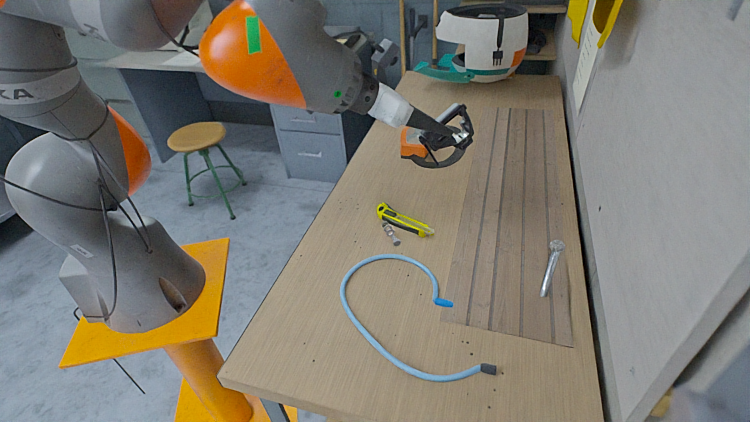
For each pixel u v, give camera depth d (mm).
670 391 447
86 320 962
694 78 438
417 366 708
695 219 394
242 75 492
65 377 1640
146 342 901
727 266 335
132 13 470
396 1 2398
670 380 426
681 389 241
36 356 1728
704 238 374
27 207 705
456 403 654
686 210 414
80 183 721
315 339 765
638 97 605
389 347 740
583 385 662
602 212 707
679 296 405
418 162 1206
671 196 452
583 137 943
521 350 717
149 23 488
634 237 544
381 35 2548
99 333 930
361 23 2538
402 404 659
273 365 730
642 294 494
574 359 698
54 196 706
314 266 913
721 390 248
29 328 1847
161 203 2533
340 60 540
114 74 2843
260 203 2457
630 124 624
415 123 632
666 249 446
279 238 2195
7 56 558
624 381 514
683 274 403
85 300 920
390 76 2700
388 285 854
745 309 362
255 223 2310
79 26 492
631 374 496
